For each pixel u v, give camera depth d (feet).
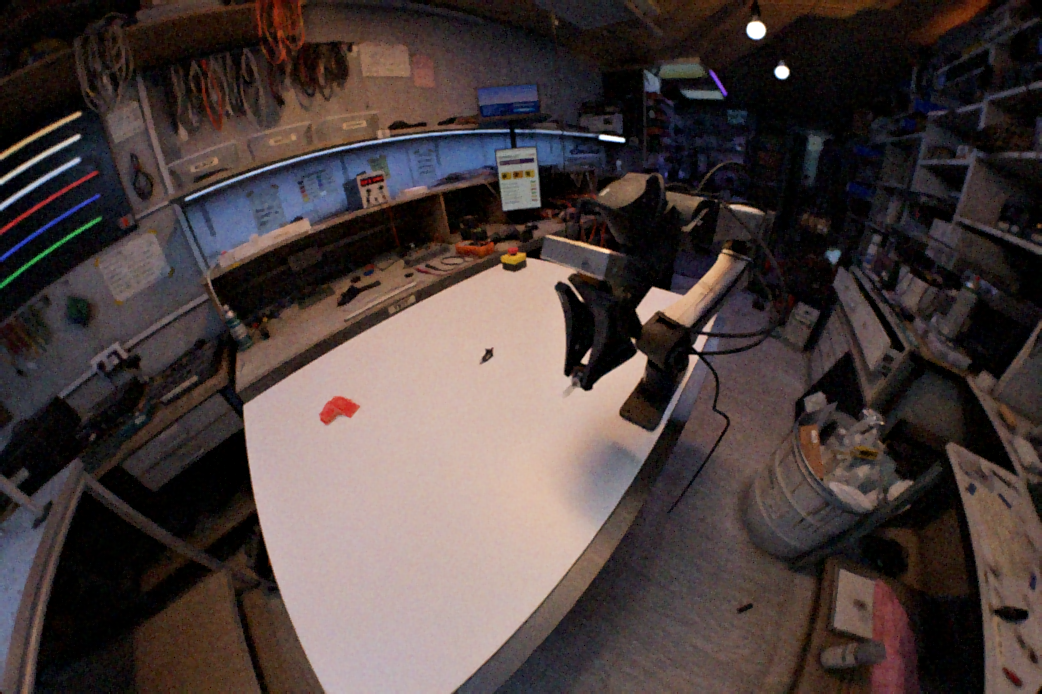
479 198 5.785
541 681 1.882
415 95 4.100
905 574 1.355
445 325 2.568
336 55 2.798
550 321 2.441
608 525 1.088
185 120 1.757
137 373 2.246
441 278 3.467
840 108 5.648
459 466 1.400
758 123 10.802
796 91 5.905
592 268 0.785
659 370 1.497
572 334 1.113
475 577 0.953
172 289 2.470
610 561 2.888
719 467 3.616
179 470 1.922
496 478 1.330
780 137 10.365
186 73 1.362
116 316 1.855
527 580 0.932
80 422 1.370
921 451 1.468
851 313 2.960
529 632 0.774
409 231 5.284
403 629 0.774
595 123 7.312
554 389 1.788
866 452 1.720
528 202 5.044
